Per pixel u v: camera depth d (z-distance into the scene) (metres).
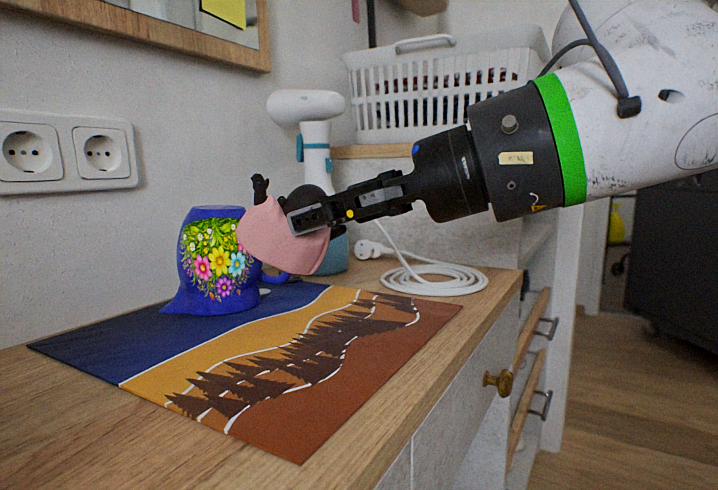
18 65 0.401
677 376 1.815
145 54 0.506
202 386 0.325
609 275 3.444
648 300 2.126
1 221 0.400
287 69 0.724
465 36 0.673
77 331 0.441
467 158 0.314
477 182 0.316
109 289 0.495
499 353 0.572
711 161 0.277
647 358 1.985
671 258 1.970
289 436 0.263
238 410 0.292
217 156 0.612
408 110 0.756
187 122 0.564
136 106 0.502
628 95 0.259
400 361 0.361
